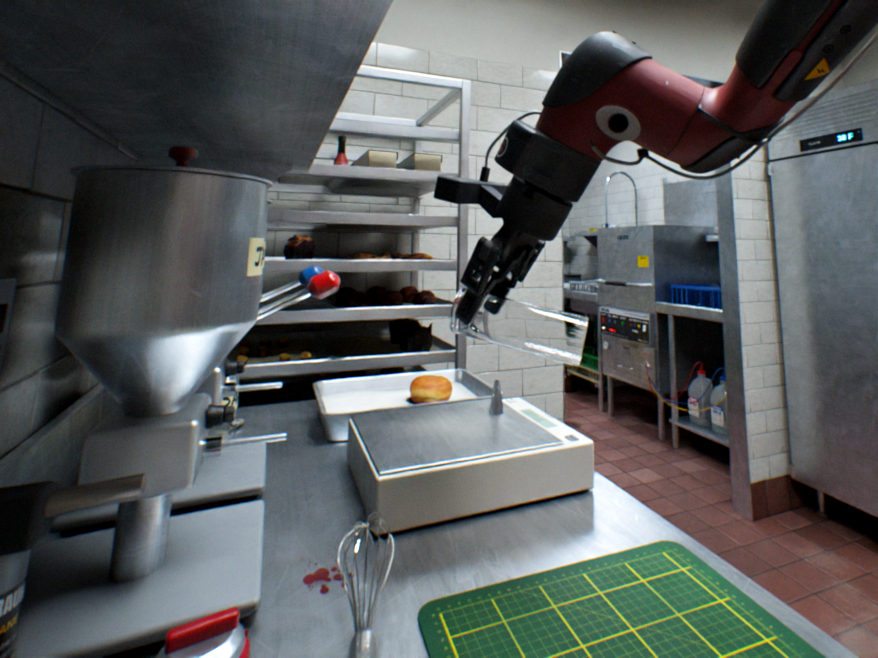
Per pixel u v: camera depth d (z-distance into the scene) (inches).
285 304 25.78
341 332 65.51
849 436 87.33
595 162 21.29
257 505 24.23
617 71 19.85
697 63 102.31
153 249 18.40
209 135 31.68
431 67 78.86
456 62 80.70
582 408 158.30
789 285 99.24
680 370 135.05
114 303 17.89
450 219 54.65
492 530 23.70
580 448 27.54
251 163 41.22
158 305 18.24
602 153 20.71
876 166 86.11
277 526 24.02
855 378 87.01
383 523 23.07
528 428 29.44
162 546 19.83
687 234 141.74
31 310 22.98
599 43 20.30
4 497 14.13
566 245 228.92
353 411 34.86
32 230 22.43
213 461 29.21
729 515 94.40
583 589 19.47
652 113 19.93
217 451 20.94
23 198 21.43
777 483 95.99
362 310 49.75
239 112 26.32
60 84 21.93
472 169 79.33
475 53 82.27
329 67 19.78
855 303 87.77
